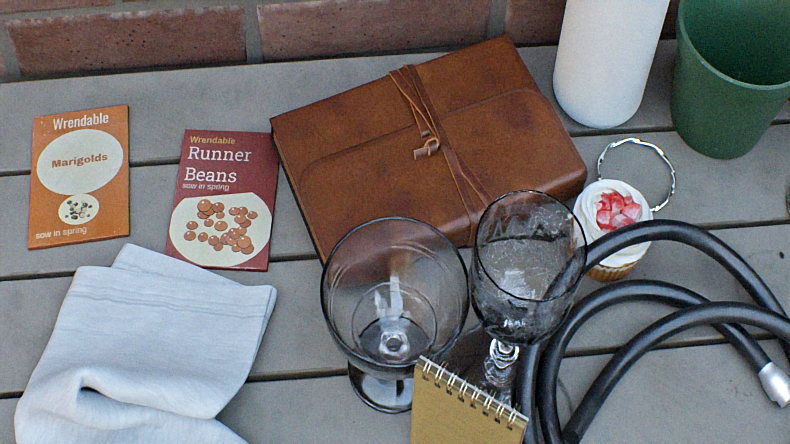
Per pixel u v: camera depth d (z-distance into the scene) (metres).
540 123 0.865
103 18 0.899
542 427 0.758
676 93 0.875
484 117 0.866
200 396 0.732
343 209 0.818
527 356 0.770
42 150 0.882
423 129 0.856
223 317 0.800
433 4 0.922
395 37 0.949
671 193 0.866
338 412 0.774
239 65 0.935
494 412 0.637
